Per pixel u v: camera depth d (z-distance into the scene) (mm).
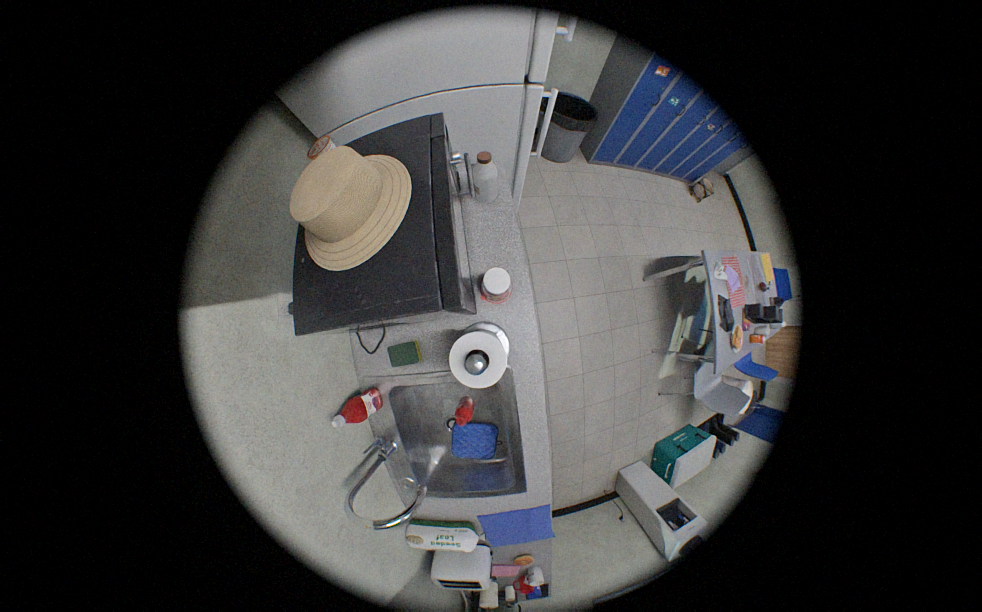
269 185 241
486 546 534
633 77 535
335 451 379
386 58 183
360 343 580
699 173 1252
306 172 210
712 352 1001
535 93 343
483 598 425
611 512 1155
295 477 225
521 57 230
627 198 1512
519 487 561
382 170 284
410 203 303
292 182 311
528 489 562
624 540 801
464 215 596
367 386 581
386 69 210
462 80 290
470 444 719
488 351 344
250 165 175
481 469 691
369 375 584
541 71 268
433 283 297
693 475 990
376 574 244
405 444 588
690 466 996
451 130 469
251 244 225
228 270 176
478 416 743
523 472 562
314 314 300
